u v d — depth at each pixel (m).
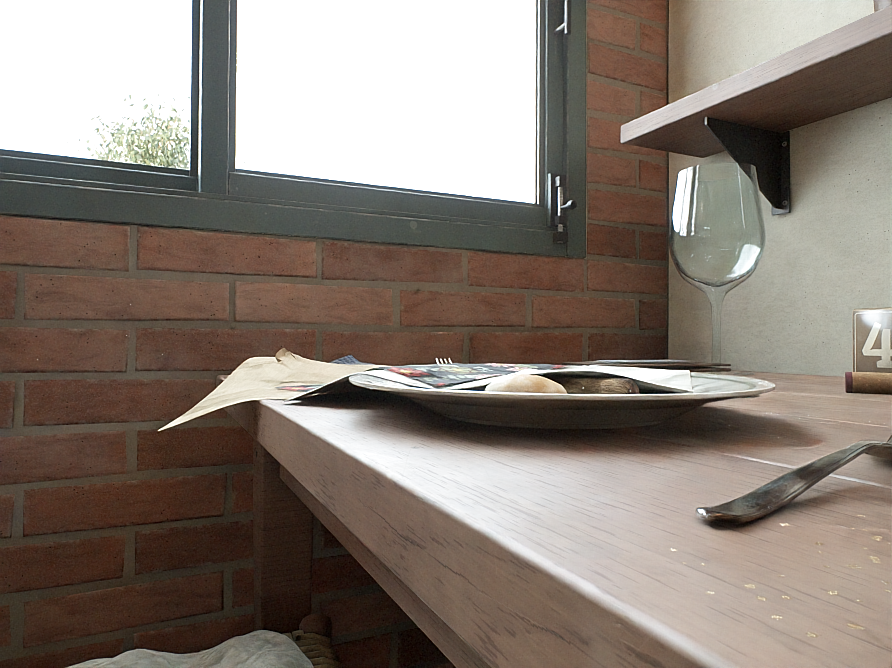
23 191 0.781
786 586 0.127
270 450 0.454
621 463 0.253
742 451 0.282
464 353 1.050
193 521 0.865
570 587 0.131
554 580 0.136
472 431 0.338
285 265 0.921
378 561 0.430
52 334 0.793
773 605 0.118
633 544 0.153
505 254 1.086
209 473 0.874
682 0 1.222
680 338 1.215
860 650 0.101
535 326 1.108
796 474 0.201
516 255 1.095
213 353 0.876
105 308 0.819
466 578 0.174
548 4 1.138
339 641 0.951
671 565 0.139
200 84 0.890
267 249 0.910
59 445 0.796
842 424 0.374
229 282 0.889
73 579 0.801
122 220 0.828
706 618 0.113
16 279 0.780
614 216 1.189
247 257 0.898
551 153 1.137
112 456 0.822
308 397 0.525
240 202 0.894
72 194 0.804
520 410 0.328
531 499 0.195
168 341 0.851
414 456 0.265
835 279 0.941
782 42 1.026
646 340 1.221
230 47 0.905
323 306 0.945
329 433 0.328
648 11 1.234
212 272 0.878
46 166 0.832
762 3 1.060
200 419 0.870
